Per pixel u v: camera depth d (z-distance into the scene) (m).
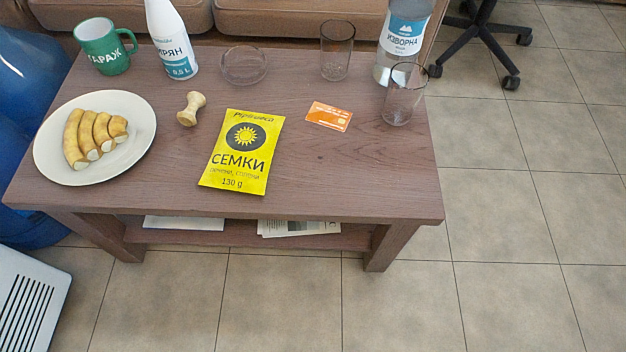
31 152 0.645
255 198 0.608
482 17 1.319
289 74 0.762
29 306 0.778
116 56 0.716
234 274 0.968
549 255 1.016
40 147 0.631
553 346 0.891
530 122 1.272
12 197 0.597
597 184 1.144
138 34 1.020
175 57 0.690
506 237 1.042
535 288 0.967
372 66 0.781
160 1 0.604
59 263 0.969
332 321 0.913
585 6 1.657
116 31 0.699
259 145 0.627
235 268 0.976
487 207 1.091
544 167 1.173
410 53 0.669
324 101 0.725
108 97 0.697
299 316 0.917
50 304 0.846
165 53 0.680
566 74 1.408
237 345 0.878
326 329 0.902
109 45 0.689
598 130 1.262
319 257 0.998
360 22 0.920
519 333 0.906
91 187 0.611
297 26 0.936
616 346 0.893
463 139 1.224
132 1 0.904
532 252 1.020
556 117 1.288
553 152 1.206
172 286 0.947
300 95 0.731
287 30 0.948
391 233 0.713
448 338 0.897
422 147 0.672
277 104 0.717
